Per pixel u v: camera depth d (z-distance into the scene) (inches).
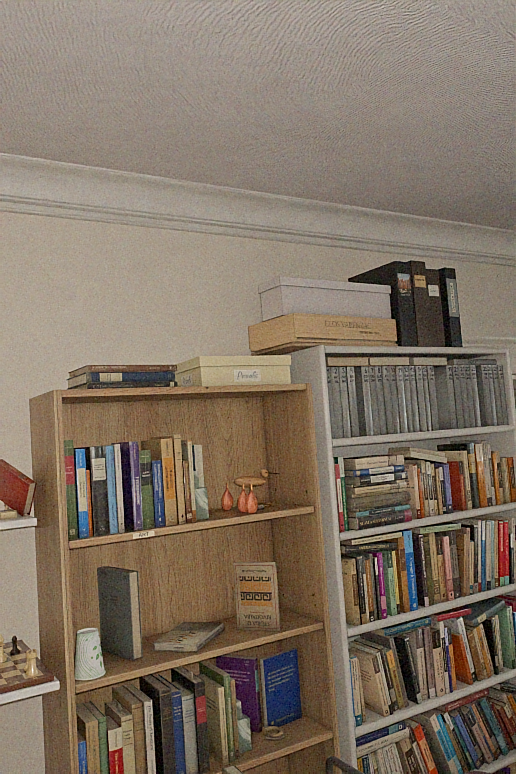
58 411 65.41
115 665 68.86
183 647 71.71
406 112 69.43
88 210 80.92
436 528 90.20
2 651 64.86
